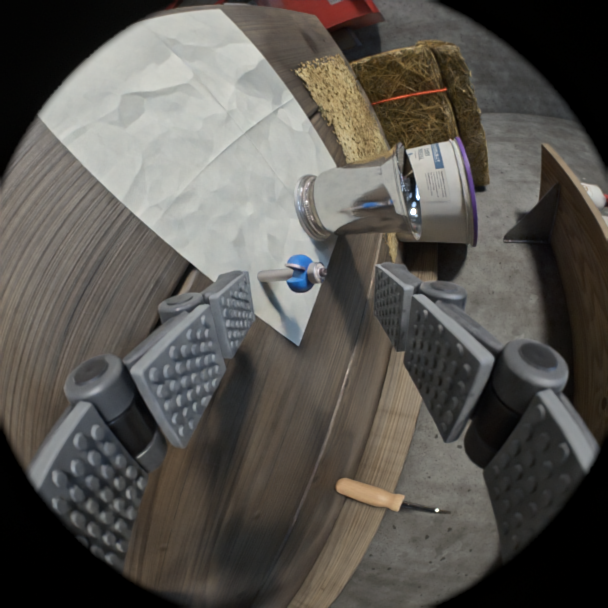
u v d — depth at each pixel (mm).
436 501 261
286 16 154
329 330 248
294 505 204
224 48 106
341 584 203
